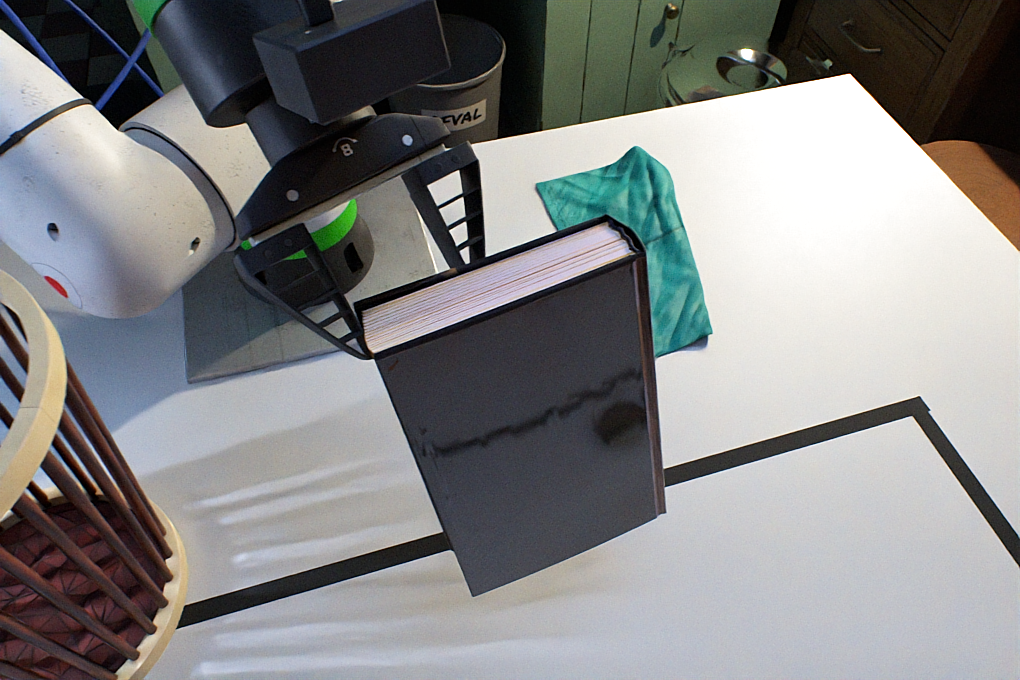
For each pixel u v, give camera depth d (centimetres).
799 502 70.9
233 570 67.0
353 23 30.6
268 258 39.3
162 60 156.8
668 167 99.0
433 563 67.4
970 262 89.0
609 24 178.0
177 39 37.2
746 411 76.8
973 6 136.6
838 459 73.6
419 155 43.8
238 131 64.8
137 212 59.7
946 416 76.4
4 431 75.5
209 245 65.3
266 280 81.9
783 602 65.3
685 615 64.7
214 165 63.2
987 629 64.0
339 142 40.4
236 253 84.2
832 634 63.7
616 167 98.0
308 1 30.9
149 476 72.5
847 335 82.6
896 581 66.4
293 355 79.9
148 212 60.2
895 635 63.7
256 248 39.1
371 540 68.7
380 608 65.0
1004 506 70.6
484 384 42.5
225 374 79.1
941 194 95.9
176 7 36.3
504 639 63.5
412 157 43.7
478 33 187.0
